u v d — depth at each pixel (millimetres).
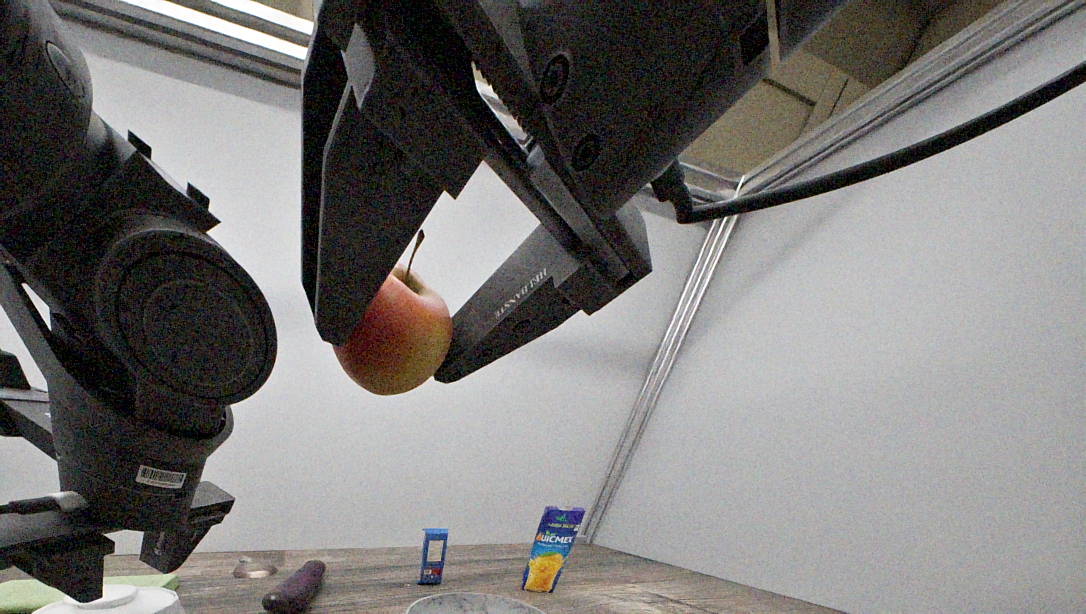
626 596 493
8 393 153
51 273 88
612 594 499
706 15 66
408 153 83
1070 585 318
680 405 621
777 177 456
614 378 636
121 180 80
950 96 341
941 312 362
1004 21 299
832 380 441
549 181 99
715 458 579
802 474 480
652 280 551
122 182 80
